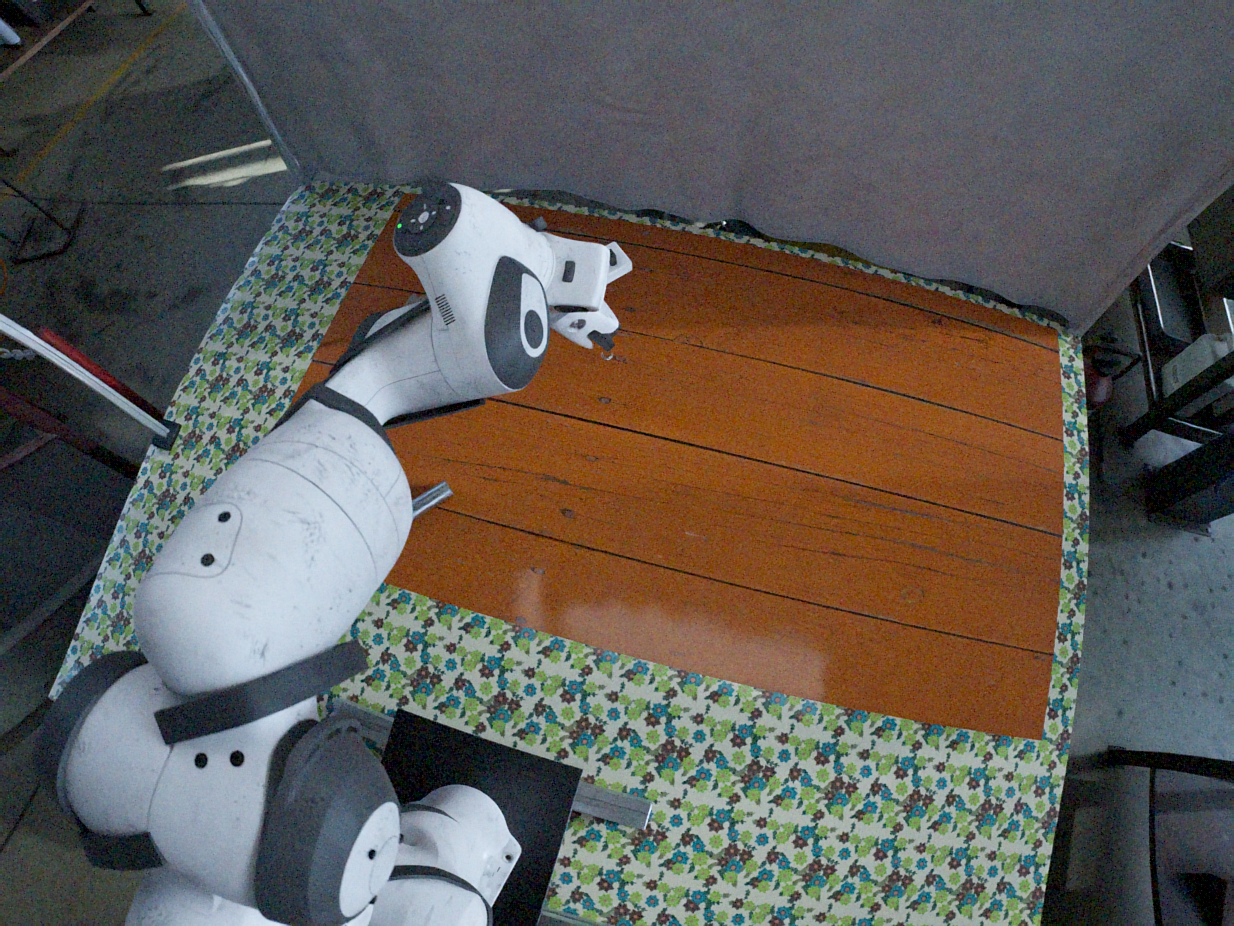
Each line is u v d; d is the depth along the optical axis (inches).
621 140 43.62
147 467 44.21
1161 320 68.45
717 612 38.72
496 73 40.29
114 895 58.36
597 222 50.10
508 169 49.86
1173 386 66.03
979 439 42.02
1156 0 23.55
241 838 9.35
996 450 41.66
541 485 42.16
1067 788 59.09
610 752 36.01
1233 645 63.10
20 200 105.39
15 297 94.71
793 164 41.47
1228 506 59.68
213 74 116.51
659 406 43.86
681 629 38.45
